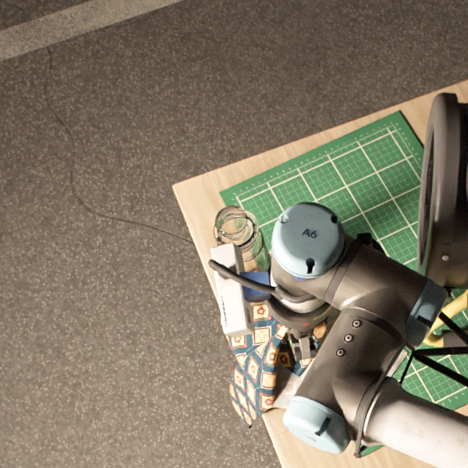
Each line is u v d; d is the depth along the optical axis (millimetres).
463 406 1072
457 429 642
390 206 1164
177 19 2210
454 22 2182
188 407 1872
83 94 2144
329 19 2196
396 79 2132
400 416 657
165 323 1937
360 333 686
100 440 1854
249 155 2073
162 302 1954
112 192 2051
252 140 2086
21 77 2165
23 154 2092
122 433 1857
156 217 2026
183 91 2138
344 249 710
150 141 2094
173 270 1980
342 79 2136
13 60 2183
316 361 694
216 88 2138
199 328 1931
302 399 675
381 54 2157
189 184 1186
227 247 799
